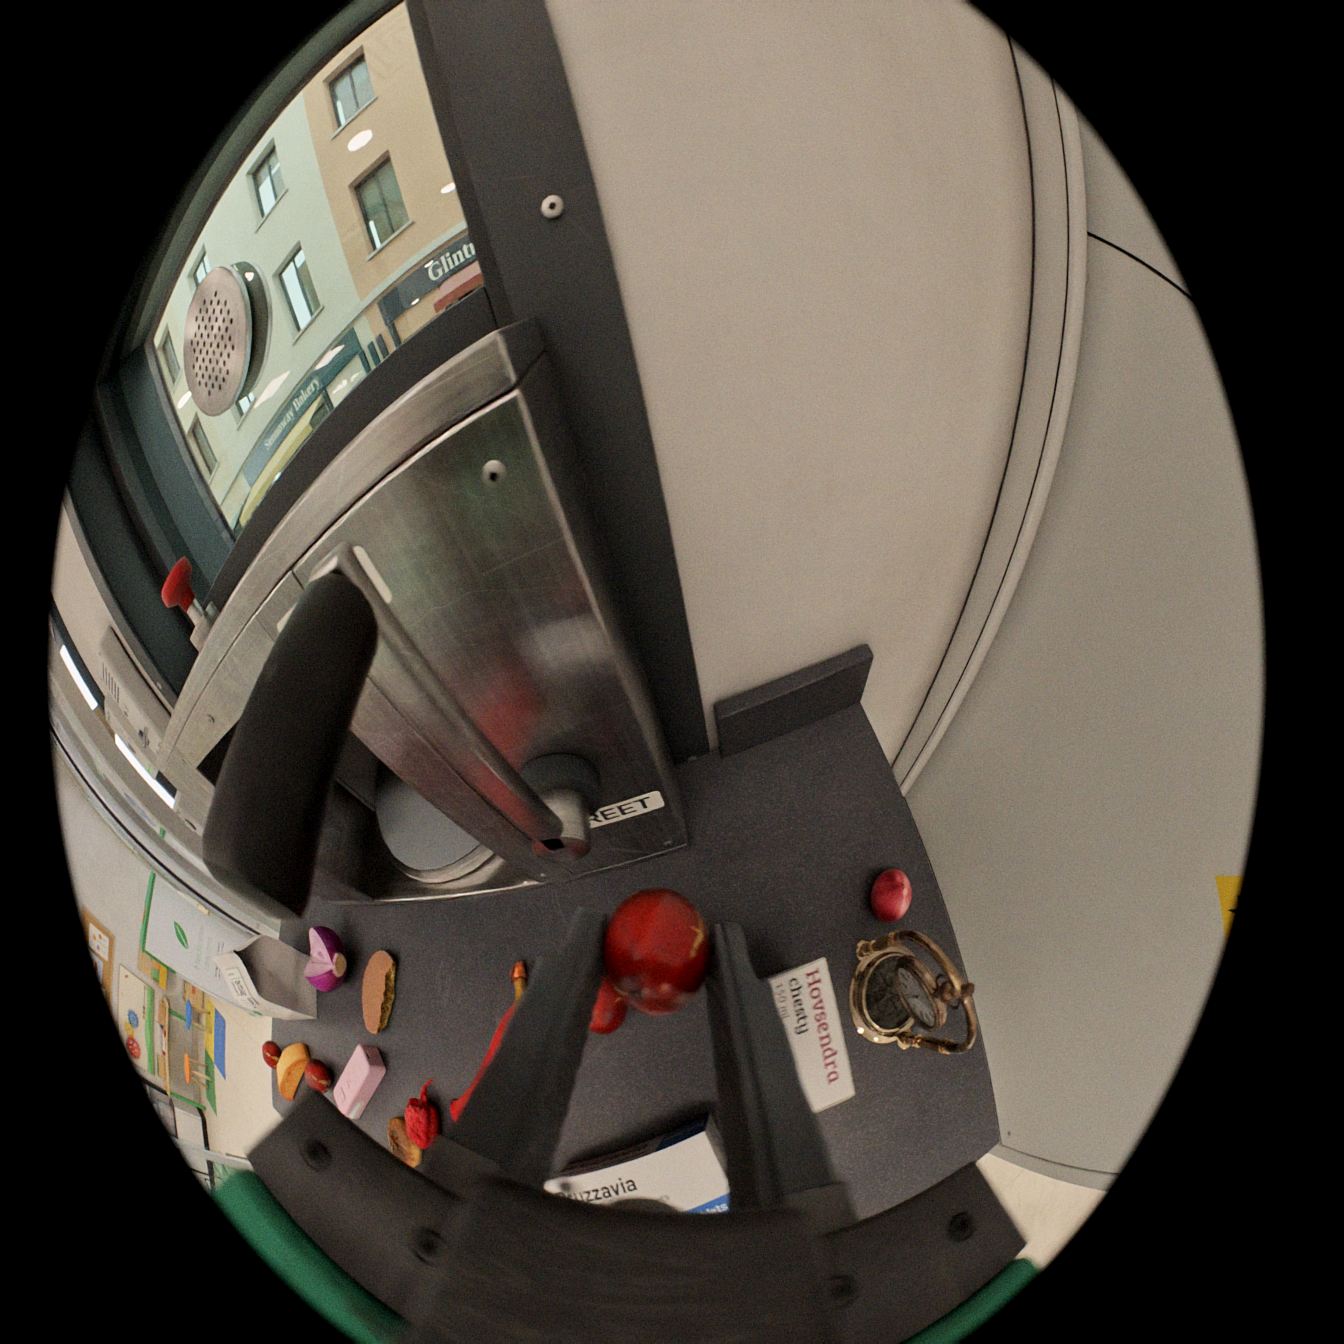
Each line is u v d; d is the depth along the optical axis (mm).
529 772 172
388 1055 220
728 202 98
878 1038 174
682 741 326
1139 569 82
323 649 50
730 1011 77
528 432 86
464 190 105
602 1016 209
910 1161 107
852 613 271
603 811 223
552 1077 53
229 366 90
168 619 134
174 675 142
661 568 209
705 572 223
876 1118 140
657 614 230
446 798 187
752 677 296
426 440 79
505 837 228
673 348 139
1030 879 226
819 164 83
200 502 176
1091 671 147
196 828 227
